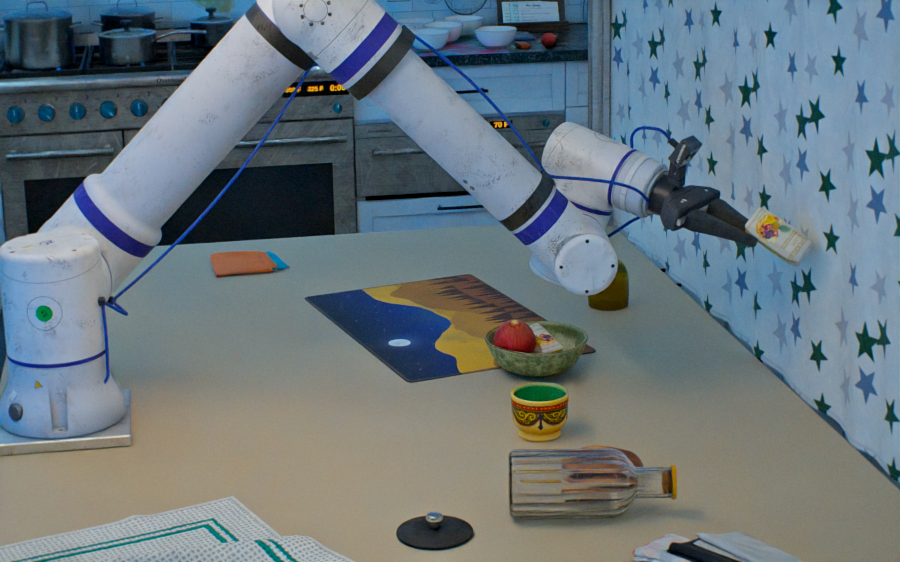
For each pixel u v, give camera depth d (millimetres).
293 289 3392
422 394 2797
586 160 2737
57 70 5693
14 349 2588
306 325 3165
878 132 2396
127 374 2920
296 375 2899
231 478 2472
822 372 2664
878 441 2471
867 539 2224
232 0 6331
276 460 2536
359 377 2883
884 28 2353
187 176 2707
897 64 2314
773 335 2871
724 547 2149
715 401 2735
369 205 5998
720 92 3062
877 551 2188
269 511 2357
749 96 2919
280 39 2642
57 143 5719
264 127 5816
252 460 2537
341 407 2746
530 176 2604
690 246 3310
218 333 3129
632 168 2706
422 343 3042
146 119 5733
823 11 2561
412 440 2602
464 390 2811
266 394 2811
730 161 3051
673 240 3392
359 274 3485
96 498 2409
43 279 2537
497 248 3655
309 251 3664
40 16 5689
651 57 3465
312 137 5780
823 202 2613
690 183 3286
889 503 2332
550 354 2790
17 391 2601
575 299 3287
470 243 3699
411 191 6009
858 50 2440
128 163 2705
